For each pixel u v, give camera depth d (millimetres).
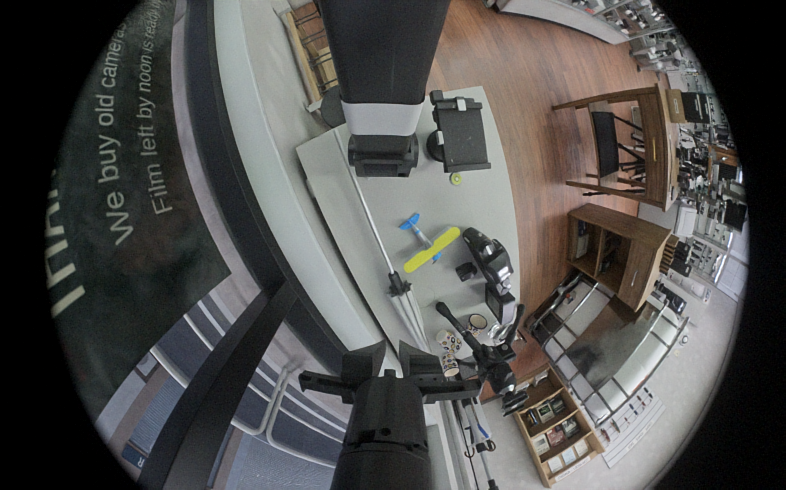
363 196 308
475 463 1316
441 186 339
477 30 667
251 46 184
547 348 1189
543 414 1465
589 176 1005
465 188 342
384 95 90
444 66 780
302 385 132
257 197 280
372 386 117
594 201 1119
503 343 371
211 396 93
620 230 683
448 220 363
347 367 151
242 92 206
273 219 297
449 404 1584
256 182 271
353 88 83
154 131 93
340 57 60
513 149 970
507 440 1431
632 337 561
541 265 1291
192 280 151
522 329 1554
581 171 1023
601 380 605
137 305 68
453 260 395
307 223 310
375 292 411
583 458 627
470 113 199
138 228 83
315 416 2310
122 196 60
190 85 151
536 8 425
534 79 784
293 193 289
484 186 343
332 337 379
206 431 64
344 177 322
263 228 284
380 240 337
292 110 359
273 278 307
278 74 303
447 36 696
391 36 50
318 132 538
